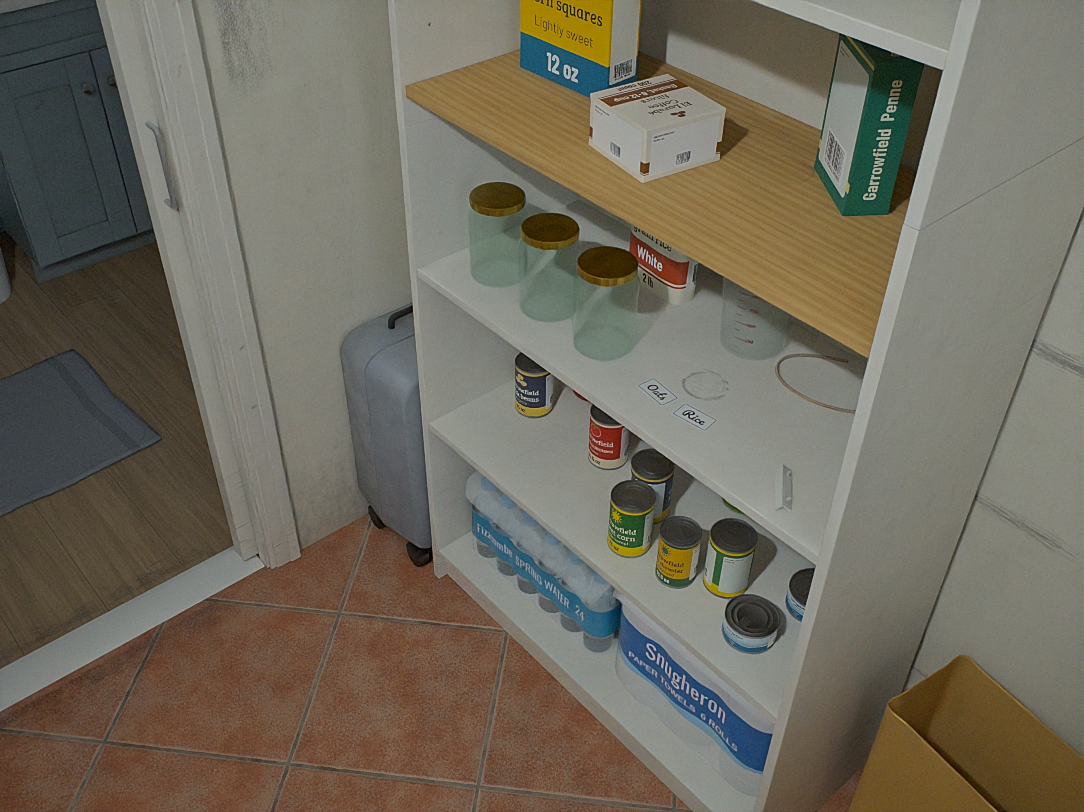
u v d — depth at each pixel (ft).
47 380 9.416
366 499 7.922
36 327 10.059
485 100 5.283
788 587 5.712
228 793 6.477
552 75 5.439
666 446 4.976
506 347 6.973
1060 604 5.258
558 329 5.666
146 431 8.909
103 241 10.581
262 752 6.690
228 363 6.629
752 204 4.532
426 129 5.643
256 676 7.120
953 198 3.461
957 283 3.832
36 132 9.661
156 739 6.752
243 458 7.145
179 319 6.523
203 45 5.543
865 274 4.130
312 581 7.747
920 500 4.788
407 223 5.936
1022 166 3.697
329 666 7.187
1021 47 3.248
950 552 5.544
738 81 5.350
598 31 5.075
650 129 4.509
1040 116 3.589
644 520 5.811
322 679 7.108
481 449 6.650
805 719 5.313
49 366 9.561
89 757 6.651
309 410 7.324
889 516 4.616
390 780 6.554
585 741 6.775
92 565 7.839
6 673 7.092
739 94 5.380
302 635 7.380
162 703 6.953
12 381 9.392
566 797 6.482
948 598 5.818
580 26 5.145
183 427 9.007
